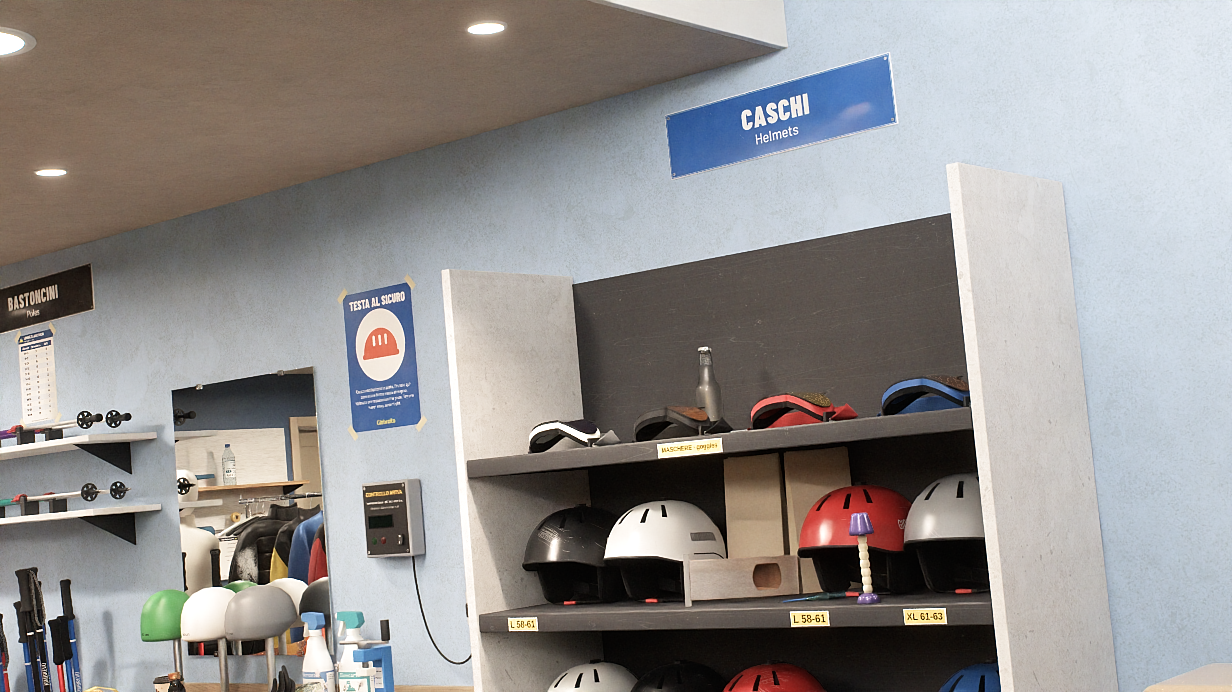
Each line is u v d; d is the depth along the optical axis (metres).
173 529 5.131
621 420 3.997
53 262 5.565
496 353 3.866
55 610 5.535
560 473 3.985
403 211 4.498
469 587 3.729
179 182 4.609
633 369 3.975
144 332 5.237
